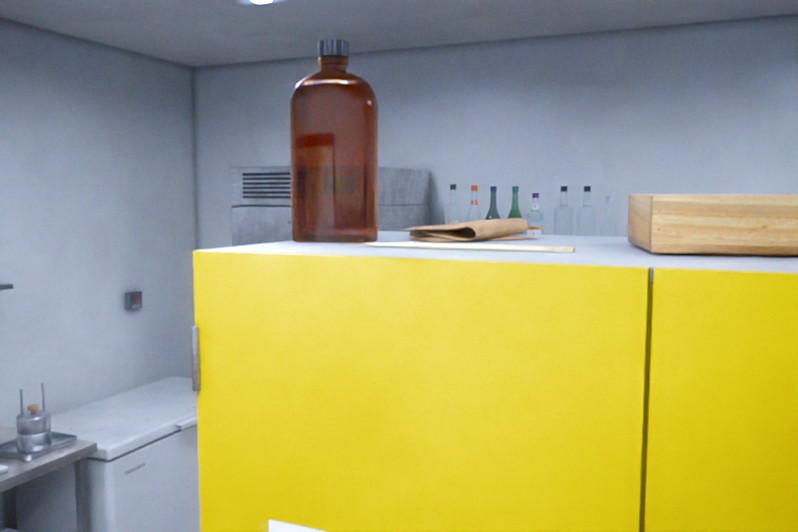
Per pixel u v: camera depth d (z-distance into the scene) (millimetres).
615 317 507
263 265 620
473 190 3386
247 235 3191
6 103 3072
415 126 3652
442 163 3611
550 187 3408
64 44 3334
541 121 3397
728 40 3055
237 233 3211
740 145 3071
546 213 3426
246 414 641
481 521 561
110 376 3675
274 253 621
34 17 3009
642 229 647
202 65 4106
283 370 622
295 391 619
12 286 2842
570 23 3095
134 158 3769
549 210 3419
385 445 588
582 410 522
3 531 2863
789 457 470
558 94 3355
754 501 481
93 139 3513
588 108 3307
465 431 559
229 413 649
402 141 3687
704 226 590
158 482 3084
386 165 3734
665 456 501
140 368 3869
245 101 4043
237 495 653
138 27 3184
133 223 3780
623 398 509
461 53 3523
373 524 599
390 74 3681
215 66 4103
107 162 3601
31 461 2558
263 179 3136
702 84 3109
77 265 3454
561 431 529
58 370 3375
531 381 535
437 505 574
